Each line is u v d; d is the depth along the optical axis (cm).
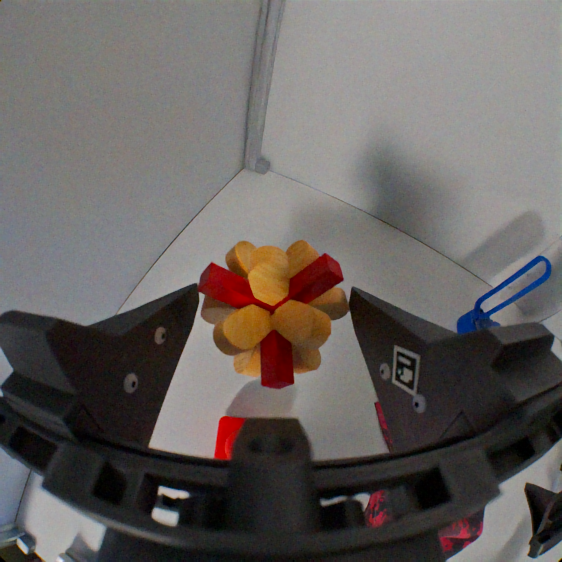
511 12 6.9
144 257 25.2
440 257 36.6
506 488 17.7
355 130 28.4
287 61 23.8
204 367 23.0
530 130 15.9
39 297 12.9
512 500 16.4
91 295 18.9
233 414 21.2
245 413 21.4
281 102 29.1
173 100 17.1
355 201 37.6
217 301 11.4
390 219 37.1
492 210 26.7
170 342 8.6
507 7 6.7
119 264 21.4
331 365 25.2
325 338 9.1
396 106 23.4
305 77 24.9
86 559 8.4
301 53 22.4
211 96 21.4
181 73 15.8
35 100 6.6
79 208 14.0
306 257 11.5
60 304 15.3
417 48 16.6
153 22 9.7
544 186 19.2
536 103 13.1
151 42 11.0
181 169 24.1
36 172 9.2
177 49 13.5
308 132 31.4
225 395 22.0
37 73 5.6
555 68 8.2
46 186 10.4
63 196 12.1
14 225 9.1
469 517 13.6
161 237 26.7
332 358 25.6
